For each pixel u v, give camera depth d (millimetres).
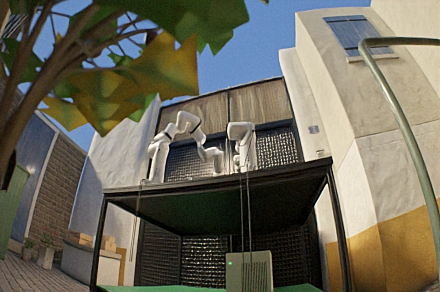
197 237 2288
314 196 1115
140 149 3030
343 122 1560
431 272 642
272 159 2465
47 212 2364
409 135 413
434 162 953
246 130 1074
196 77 277
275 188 1015
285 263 1838
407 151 1117
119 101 298
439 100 1117
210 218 1543
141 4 121
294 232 1960
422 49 1253
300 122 2340
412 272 733
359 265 1260
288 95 2818
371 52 1685
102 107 285
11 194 1132
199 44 381
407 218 915
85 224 2681
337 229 674
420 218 859
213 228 1894
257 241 2049
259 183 884
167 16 129
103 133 316
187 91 294
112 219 2552
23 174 1317
